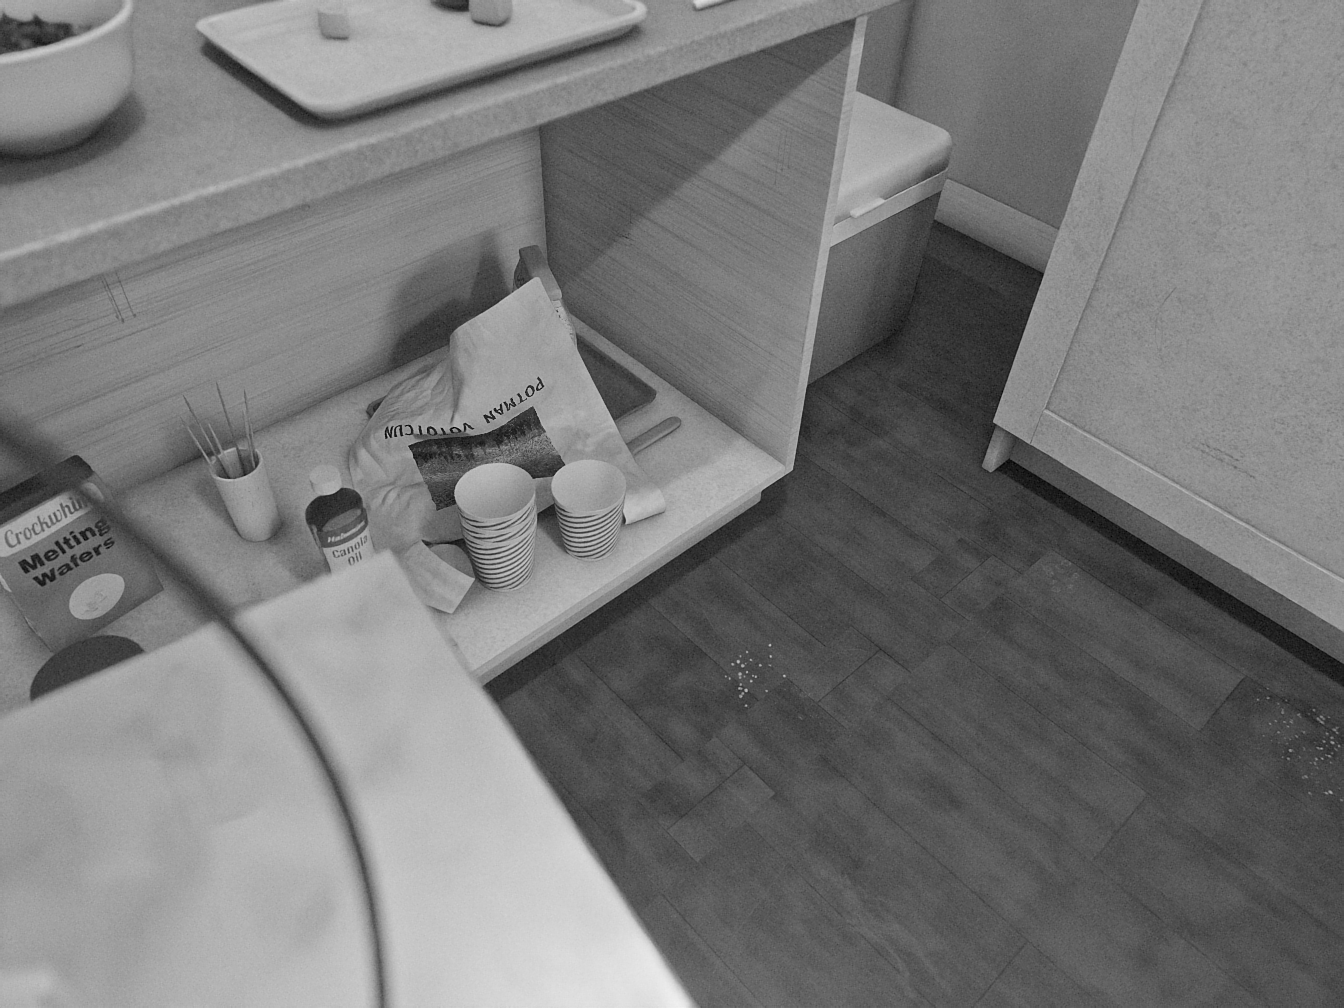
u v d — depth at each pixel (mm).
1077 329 1301
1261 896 1087
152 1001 317
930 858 1103
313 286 1316
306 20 743
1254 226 1080
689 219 1274
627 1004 321
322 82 675
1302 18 959
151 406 1251
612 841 1103
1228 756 1209
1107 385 1307
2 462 1161
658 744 1191
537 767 1164
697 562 1397
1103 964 1029
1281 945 1050
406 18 761
